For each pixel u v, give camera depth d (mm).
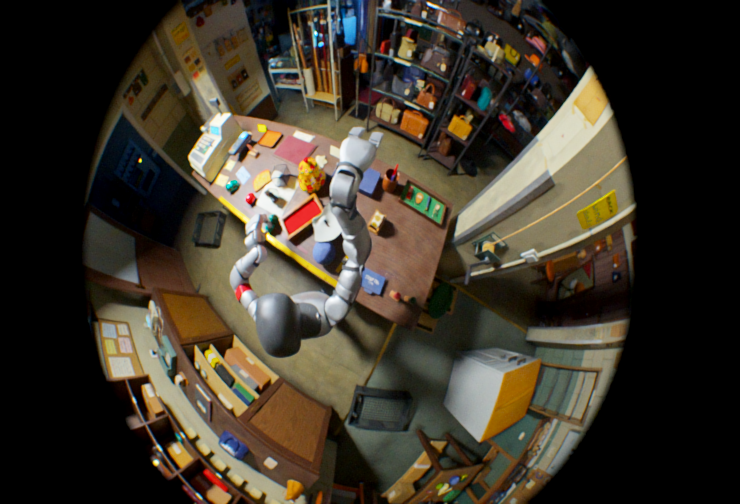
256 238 504
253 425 557
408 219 782
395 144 2046
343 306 470
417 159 1999
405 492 633
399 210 791
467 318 1538
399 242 753
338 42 1023
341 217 374
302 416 927
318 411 1090
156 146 619
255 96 1541
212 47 486
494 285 1633
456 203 1869
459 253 873
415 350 1460
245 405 683
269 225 653
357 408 1292
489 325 1512
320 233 701
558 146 160
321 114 2171
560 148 152
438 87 1380
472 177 2000
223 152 796
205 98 659
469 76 900
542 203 286
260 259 496
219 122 672
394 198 806
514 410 574
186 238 1627
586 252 712
